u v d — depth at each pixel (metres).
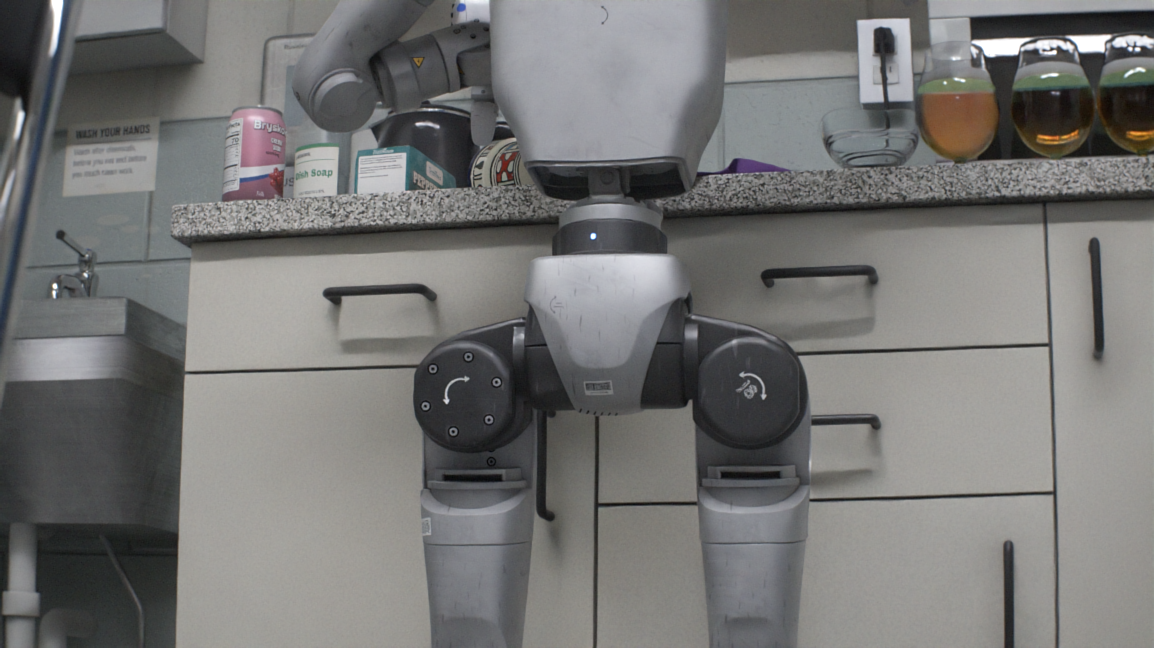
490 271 1.908
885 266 1.822
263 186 2.005
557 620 1.822
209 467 1.932
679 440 1.832
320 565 1.885
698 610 1.795
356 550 1.880
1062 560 1.729
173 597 2.554
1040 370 1.769
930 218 1.822
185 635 1.901
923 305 1.807
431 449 1.650
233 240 1.979
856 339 1.814
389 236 1.940
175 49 2.649
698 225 1.871
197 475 1.933
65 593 2.591
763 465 1.590
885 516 1.774
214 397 1.946
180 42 2.625
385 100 1.761
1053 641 1.715
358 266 1.941
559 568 1.832
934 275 1.810
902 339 1.805
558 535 1.839
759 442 1.544
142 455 2.319
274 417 1.927
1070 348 1.767
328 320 1.936
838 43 2.508
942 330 1.798
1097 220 1.786
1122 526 1.722
